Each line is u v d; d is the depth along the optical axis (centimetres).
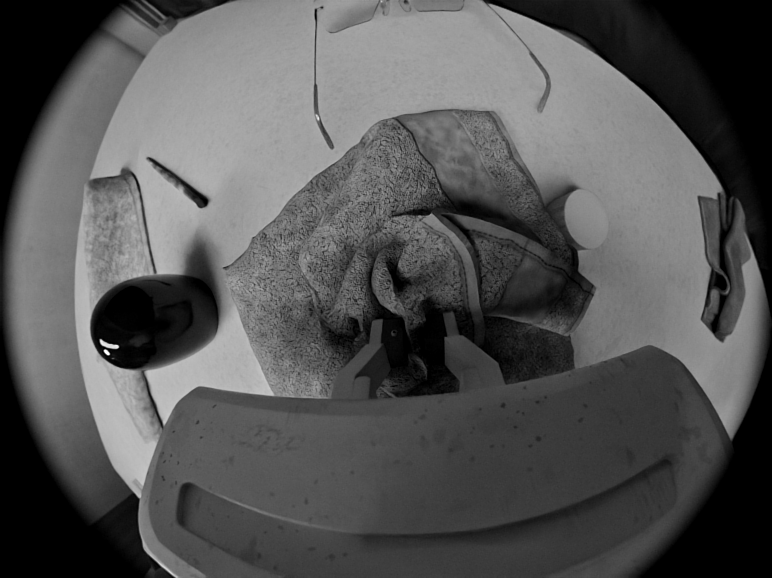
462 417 5.5
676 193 10.9
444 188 12.7
